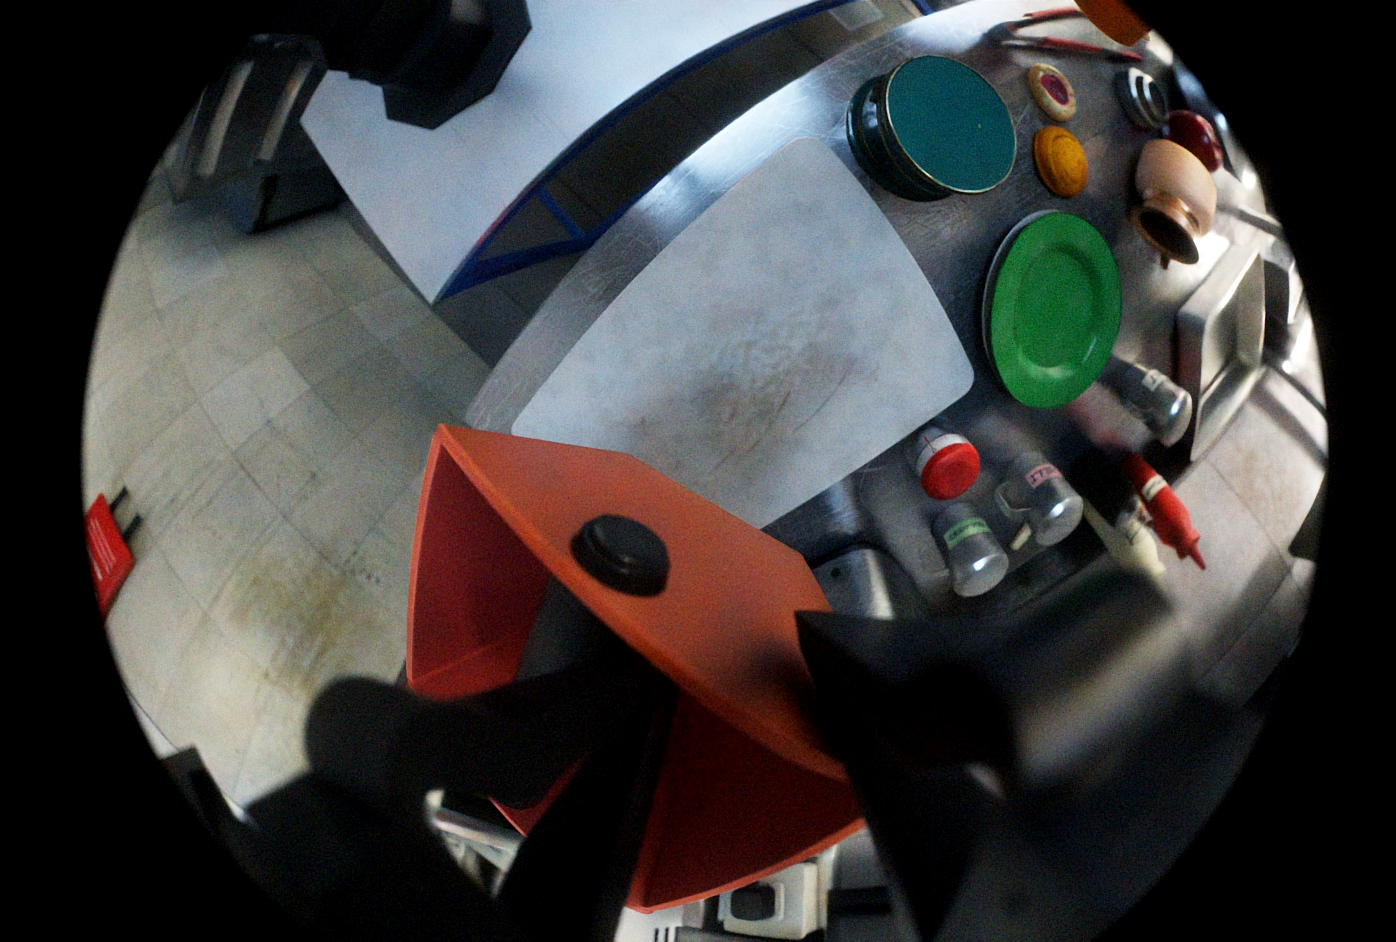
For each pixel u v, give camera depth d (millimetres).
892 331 271
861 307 263
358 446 700
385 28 82
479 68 195
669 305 275
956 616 490
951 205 215
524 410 336
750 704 58
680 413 329
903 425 319
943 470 288
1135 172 124
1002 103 113
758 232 238
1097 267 186
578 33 190
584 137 271
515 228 950
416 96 199
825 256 244
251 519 389
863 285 253
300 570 456
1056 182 166
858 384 301
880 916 168
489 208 302
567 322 299
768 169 210
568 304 289
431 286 350
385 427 791
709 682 59
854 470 352
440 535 116
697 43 204
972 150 141
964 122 131
